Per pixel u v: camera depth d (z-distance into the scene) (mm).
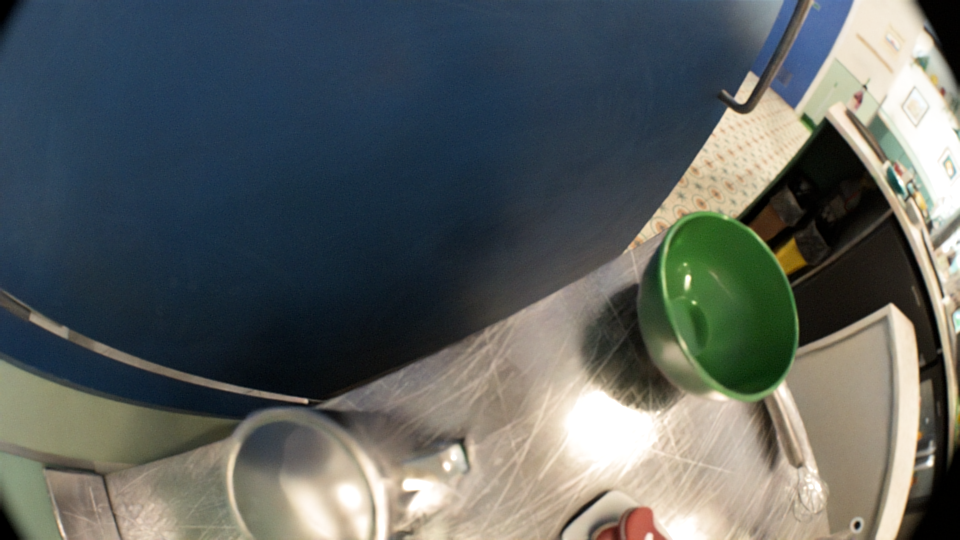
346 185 225
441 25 148
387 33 140
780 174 740
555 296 203
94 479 95
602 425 162
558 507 140
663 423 159
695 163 1529
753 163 1583
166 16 66
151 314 211
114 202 117
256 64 118
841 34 921
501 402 172
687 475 140
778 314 136
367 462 85
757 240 147
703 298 186
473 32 159
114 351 996
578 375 178
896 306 323
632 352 183
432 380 179
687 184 1442
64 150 66
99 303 156
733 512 119
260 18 99
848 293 557
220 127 135
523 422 166
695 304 189
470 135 238
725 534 111
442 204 301
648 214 639
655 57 226
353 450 86
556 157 312
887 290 366
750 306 162
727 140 1681
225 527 122
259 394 978
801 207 753
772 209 860
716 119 384
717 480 134
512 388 176
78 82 50
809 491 104
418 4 131
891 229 323
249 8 91
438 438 163
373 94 171
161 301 208
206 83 109
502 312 764
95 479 97
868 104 1048
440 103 199
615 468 149
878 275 406
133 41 63
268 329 346
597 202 457
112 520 86
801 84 1915
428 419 168
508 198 342
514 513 140
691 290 190
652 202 581
